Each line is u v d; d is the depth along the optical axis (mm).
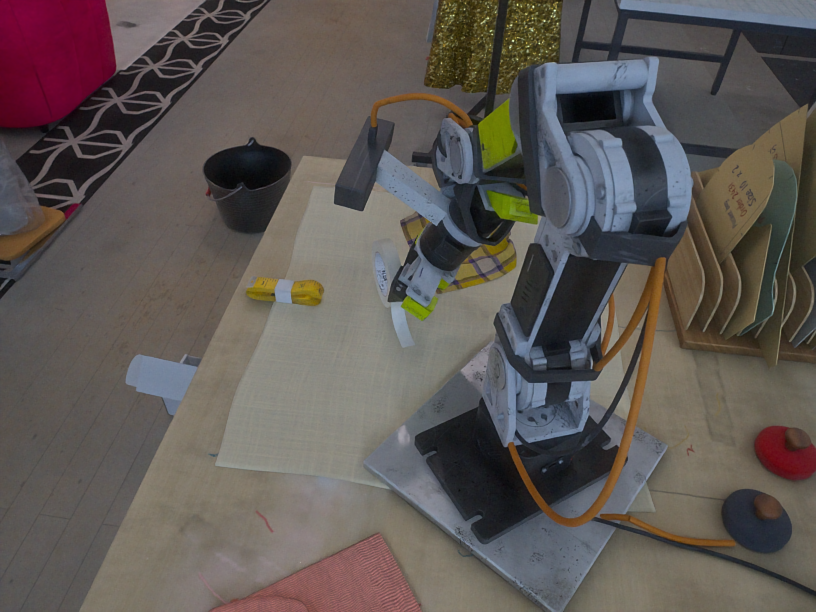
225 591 528
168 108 3096
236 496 594
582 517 412
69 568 1417
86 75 3003
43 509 1520
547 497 582
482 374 702
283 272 837
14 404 1748
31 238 2225
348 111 3147
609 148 353
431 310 646
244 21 4033
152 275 2175
